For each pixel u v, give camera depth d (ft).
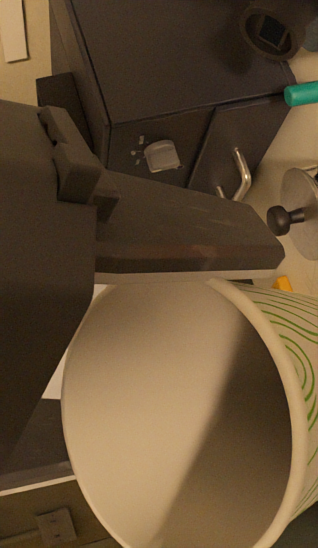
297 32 1.110
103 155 1.740
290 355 0.464
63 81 1.867
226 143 1.846
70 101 1.848
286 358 0.443
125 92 1.625
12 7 2.338
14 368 0.385
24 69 2.874
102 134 1.640
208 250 0.464
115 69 1.643
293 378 0.438
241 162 1.899
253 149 1.946
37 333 0.371
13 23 2.432
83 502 5.382
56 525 5.204
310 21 1.161
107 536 5.314
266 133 1.859
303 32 1.123
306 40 1.273
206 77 1.666
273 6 1.099
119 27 1.686
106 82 1.628
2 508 5.285
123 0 1.717
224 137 1.803
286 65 1.709
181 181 2.085
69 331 0.382
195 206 0.503
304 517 6.088
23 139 0.372
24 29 2.598
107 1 1.710
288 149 1.919
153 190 0.493
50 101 1.842
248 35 1.187
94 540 5.291
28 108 0.408
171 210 0.480
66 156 0.358
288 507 0.434
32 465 0.577
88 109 1.757
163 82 1.646
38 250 0.351
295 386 0.436
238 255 0.484
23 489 0.582
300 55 1.676
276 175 2.058
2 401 0.403
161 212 0.471
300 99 1.448
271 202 2.158
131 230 0.432
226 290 0.475
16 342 0.369
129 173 1.904
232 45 1.708
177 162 1.765
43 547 5.223
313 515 6.103
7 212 0.342
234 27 1.729
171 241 0.445
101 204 0.414
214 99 1.647
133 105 1.615
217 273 0.485
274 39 1.175
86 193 0.369
